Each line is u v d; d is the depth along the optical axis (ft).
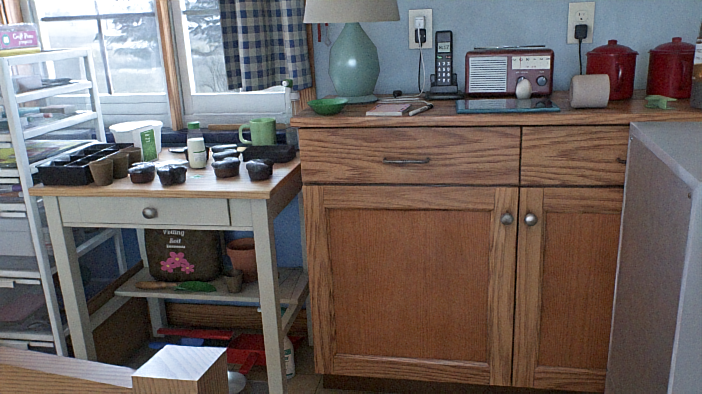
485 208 4.991
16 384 1.014
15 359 1.022
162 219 5.198
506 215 4.883
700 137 3.714
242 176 5.321
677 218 3.148
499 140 4.805
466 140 4.852
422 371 5.555
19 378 1.007
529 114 4.677
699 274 2.958
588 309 5.124
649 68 5.190
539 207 4.908
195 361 0.948
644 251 3.801
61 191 5.192
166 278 6.543
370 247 5.313
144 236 6.518
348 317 5.560
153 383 0.899
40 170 5.261
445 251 5.199
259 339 7.115
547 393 5.707
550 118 4.638
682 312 3.032
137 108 7.095
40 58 5.582
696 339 3.057
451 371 5.501
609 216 4.860
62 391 0.982
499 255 5.090
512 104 4.970
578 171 4.767
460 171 4.936
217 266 6.510
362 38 5.430
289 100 5.947
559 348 5.278
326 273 5.431
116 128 6.155
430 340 5.480
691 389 3.140
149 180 5.273
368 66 5.431
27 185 5.438
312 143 5.090
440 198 5.035
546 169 4.807
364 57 5.400
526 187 4.885
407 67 6.133
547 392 5.704
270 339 5.357
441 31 5.545
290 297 6.065
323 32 6.179
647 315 3.689
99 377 0.960
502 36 5.883
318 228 5.313
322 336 5.634
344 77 5.438
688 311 3.023
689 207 2.962
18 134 5.320
